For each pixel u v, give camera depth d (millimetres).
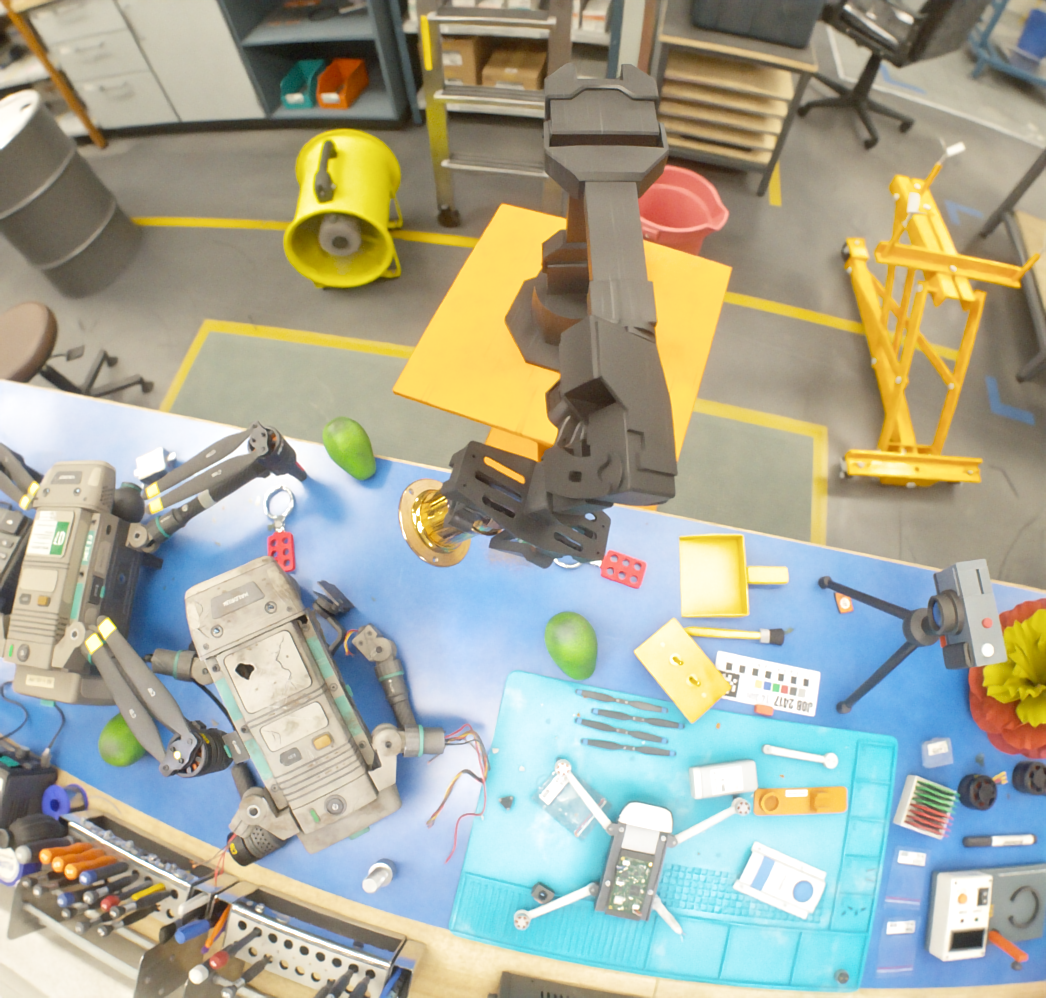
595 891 573
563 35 1323
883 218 2010
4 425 864
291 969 500
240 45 1851
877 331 1594
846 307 1832
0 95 2312
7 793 545
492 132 2216
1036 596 703
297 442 826
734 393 1706
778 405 1688
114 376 1810
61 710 676
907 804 596
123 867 521
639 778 643
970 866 572
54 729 666
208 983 473
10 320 1349
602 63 2024
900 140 2227
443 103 1567
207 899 535
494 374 813
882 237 1968
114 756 588
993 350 1766
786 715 666
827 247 1941
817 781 630
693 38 1525
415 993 552
